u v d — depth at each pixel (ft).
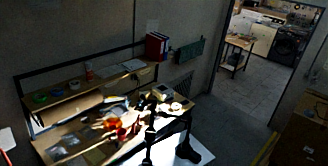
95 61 7.744
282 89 17.185
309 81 10.937
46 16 5.913
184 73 12.752
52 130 7.526
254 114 14.153
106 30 7.516
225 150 11.354
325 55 10.127
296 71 11.197
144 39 9.077
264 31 21.219
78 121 8.005
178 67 11.982
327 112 9.203
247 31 22.415
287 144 9.630
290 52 20.147
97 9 6.926
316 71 10.586
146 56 9.209
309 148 9.059
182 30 10.761
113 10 7.373
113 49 7.975
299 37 19.389
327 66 10.209
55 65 6.608
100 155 6.841
